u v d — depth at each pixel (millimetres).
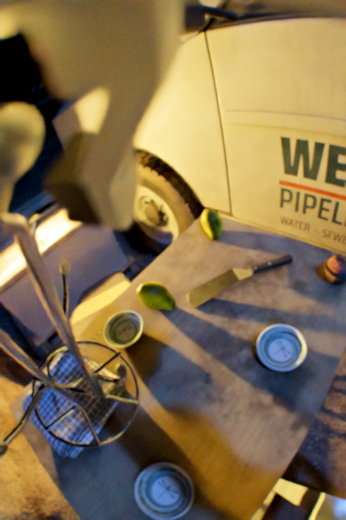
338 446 774
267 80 589
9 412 896
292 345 421
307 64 480
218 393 403
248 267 593
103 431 390
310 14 376
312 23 386
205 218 667
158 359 478
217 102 760
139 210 1710
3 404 919
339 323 429
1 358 1236
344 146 574
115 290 1345
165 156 1121
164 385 436
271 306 501
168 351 486
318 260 553
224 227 723
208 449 337
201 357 461
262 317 489
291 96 579
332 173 658
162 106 915
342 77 444
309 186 748
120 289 1342
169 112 917
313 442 826
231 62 611
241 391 395
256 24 474
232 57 596
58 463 351
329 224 785
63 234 1345
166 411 399
